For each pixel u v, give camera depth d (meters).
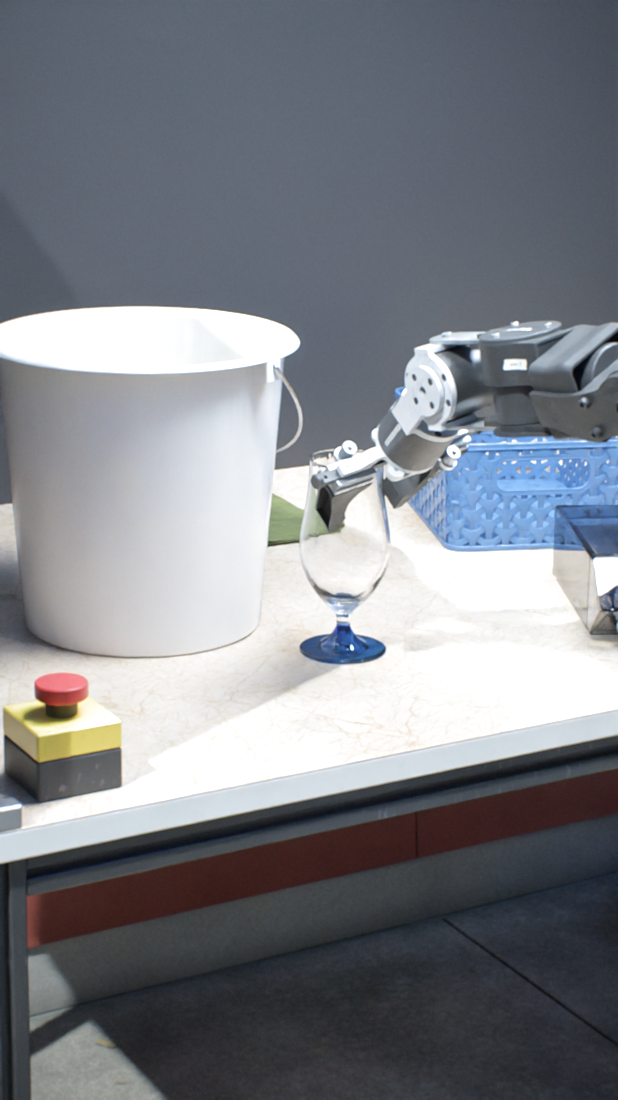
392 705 1.835
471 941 3.107
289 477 2.538
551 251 2.681
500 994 2.959
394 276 2.580
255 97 2.432
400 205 2.559
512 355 1.662
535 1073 2.763
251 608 1.990
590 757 1.854
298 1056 2.794
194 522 1.904
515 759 1.808
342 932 3.101
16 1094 1.653
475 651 1.968
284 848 3.014
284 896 3.034
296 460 2.579
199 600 1.933
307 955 3.058
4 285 2.344
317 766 1.706
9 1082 1.656
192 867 2.947
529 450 2.236
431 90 2.540
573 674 1.914
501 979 3.000
